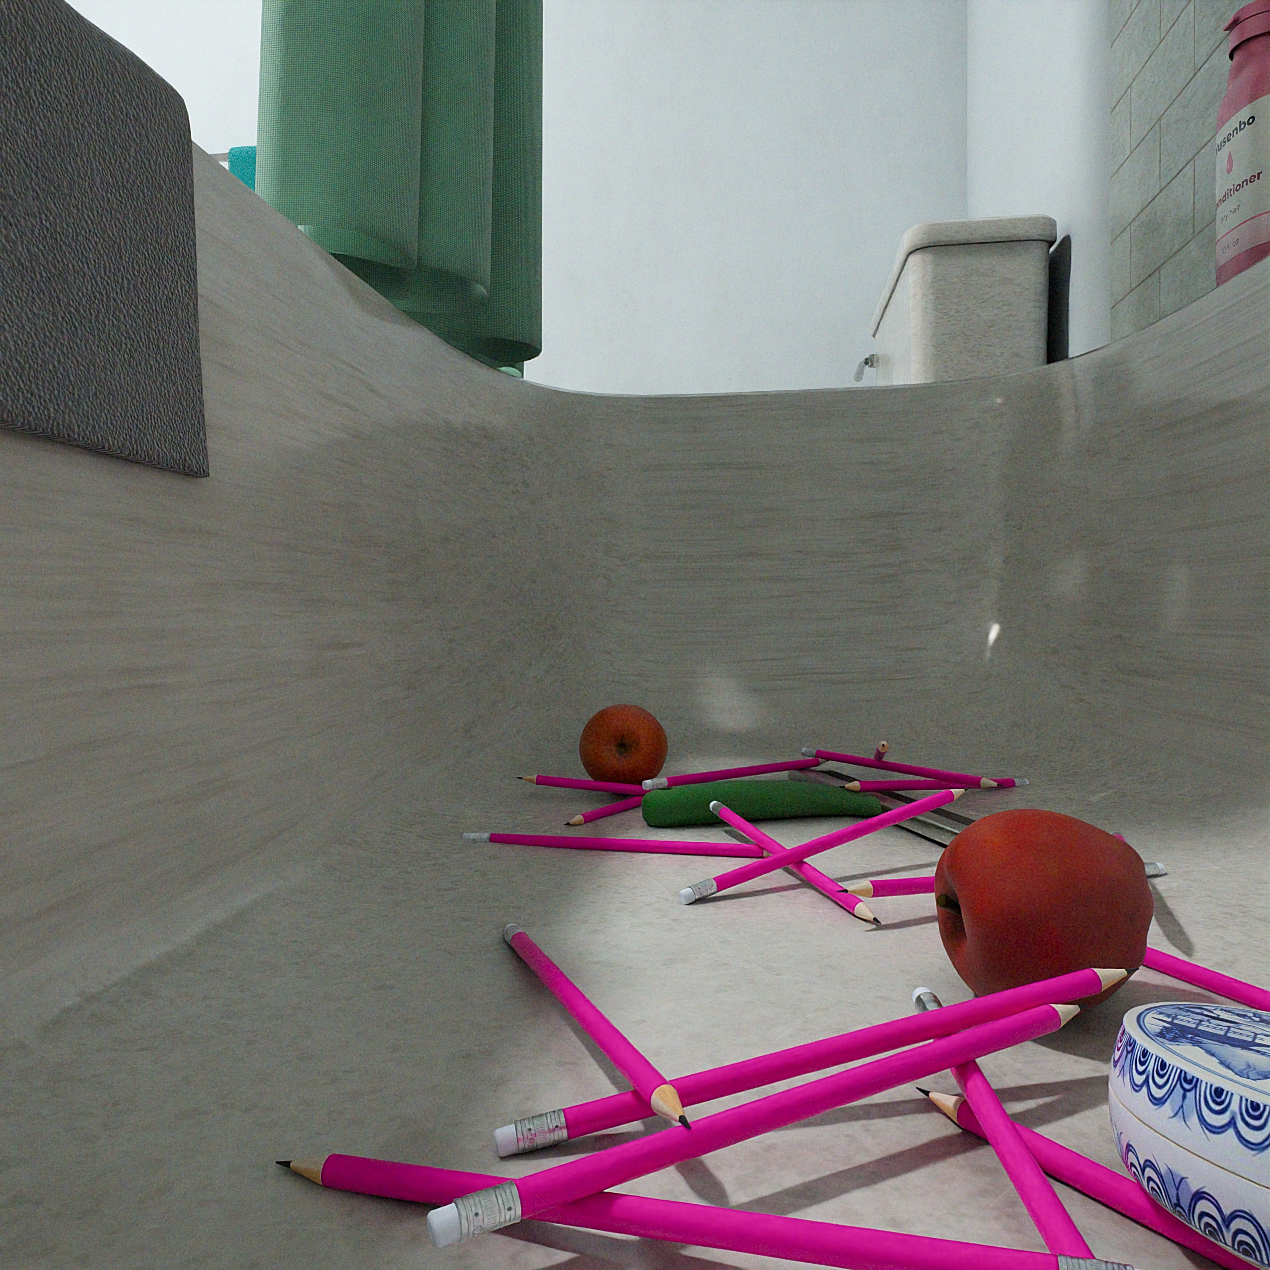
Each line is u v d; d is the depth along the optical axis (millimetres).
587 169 1922
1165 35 945
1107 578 814
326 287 596
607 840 516
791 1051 245
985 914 285
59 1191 210
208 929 356
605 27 1910
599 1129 230
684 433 1015
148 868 352
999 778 672
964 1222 200
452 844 519
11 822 301
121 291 386
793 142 1869
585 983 331
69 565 350
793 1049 245
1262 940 362
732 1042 285
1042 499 904
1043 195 1351
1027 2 1420
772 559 987
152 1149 227
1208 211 860
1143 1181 188
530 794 661
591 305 1929
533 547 924
